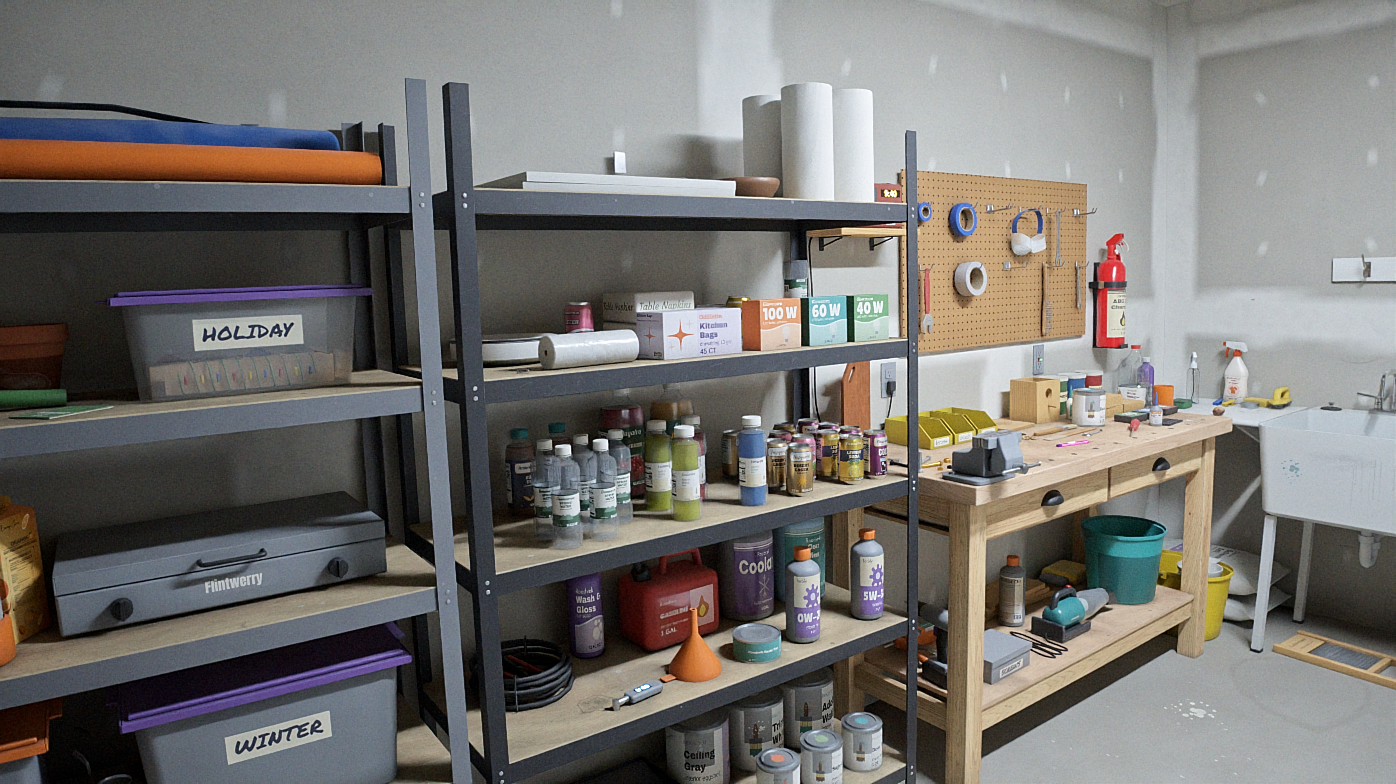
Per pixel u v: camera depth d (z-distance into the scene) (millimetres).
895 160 2803
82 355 1584
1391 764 2369
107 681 1249
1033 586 3128
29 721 1305
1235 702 2796
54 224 1518
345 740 1518
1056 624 2774
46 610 1366
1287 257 3456
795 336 2034
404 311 1907
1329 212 3312
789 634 2167
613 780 2232
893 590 2949
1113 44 3510
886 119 2766
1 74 1475
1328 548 3416
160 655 1290
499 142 2031
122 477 1636
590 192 1660
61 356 1441
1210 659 3121
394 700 1570
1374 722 2603
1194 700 2828
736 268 2460
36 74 1506
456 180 1504
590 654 2101
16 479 1534
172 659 1300
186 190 1268
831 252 2668
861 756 2299
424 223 1477
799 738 2434
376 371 1784
